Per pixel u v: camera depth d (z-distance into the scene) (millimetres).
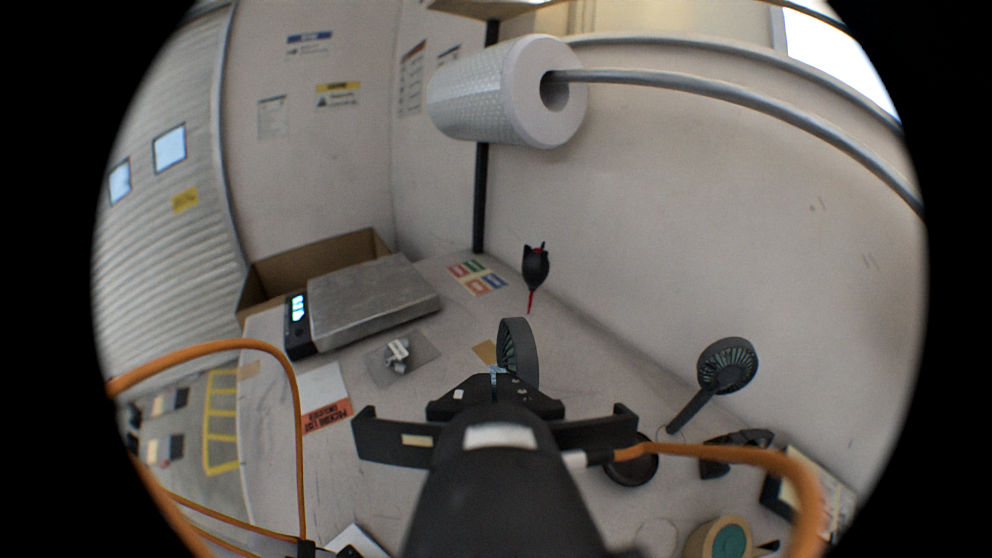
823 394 191
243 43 419
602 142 473
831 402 170
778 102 119
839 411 147
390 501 241
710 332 402
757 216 283
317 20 672
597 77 280
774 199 249
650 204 441
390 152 1530
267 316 490
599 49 379
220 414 747
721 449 54
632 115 400
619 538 210
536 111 356
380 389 402
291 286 1237
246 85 616
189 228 669
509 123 352
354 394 380
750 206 289
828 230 176
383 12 901
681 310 447
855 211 120
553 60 319
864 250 115
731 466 268
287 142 1015
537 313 638
